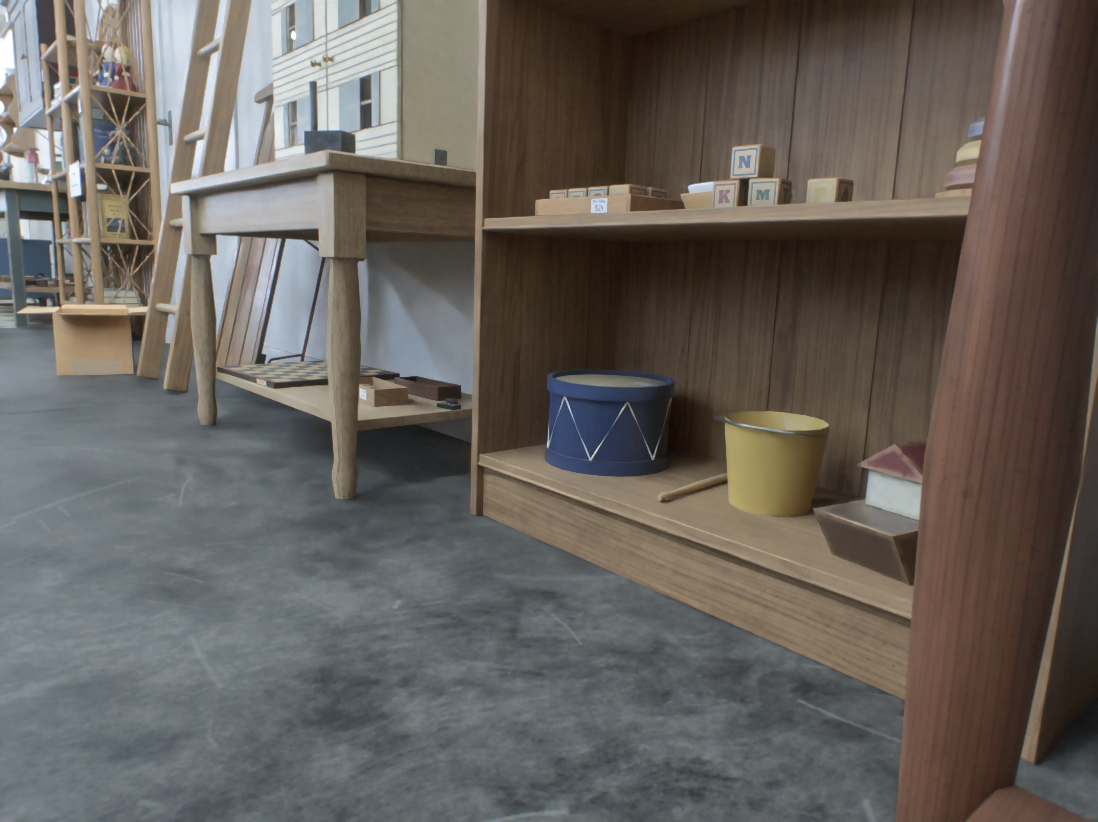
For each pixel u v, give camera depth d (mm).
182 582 1009
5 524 1200
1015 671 328
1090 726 752
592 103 1348
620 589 1038
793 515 1022
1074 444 311
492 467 1275
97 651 825
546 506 1195
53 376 2664
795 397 1197
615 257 1444
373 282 2205
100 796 604
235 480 1486
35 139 6258
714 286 1294
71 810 588
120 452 1666
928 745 349
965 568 326
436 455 1742
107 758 650
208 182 1671
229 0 2342
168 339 3826
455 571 1079
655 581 1034
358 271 2268
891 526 803
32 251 5667
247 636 870
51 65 4556
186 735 685
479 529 1257
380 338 2203
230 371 1884
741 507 1042
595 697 771
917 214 721
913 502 826
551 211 1182
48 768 635
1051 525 314
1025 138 299
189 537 1173
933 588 340
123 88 3619
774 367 1220
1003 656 326
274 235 2010
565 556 1151
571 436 1210
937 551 337
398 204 1374
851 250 1107
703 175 1291
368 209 1338
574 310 1397
